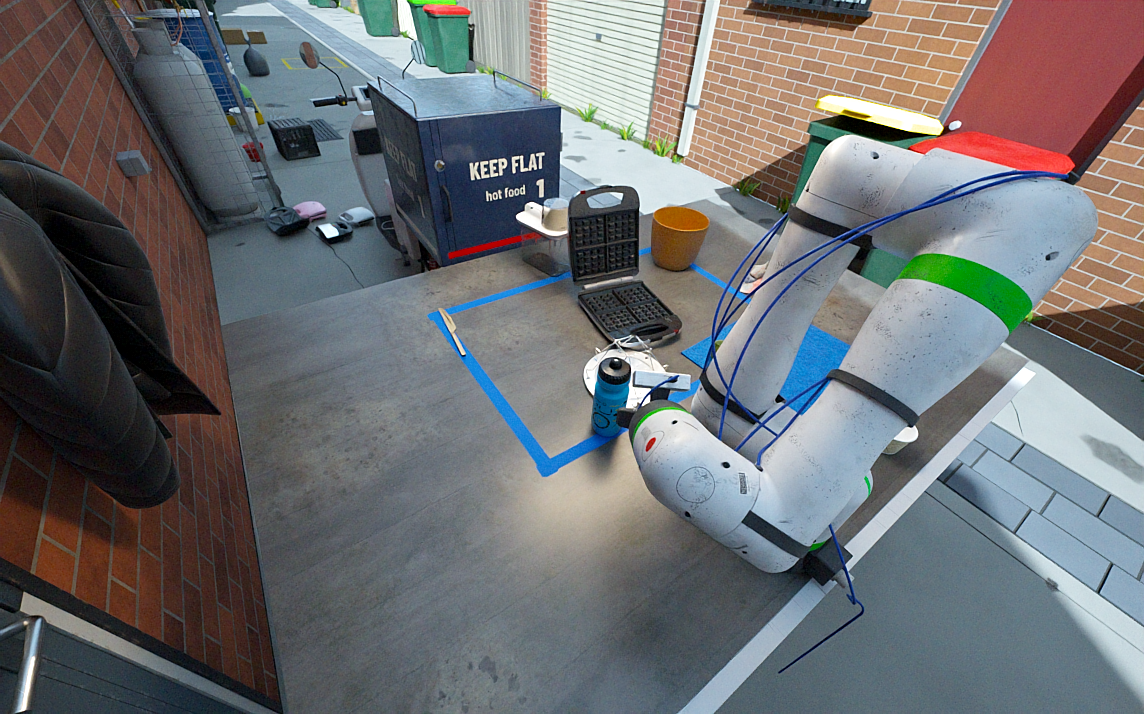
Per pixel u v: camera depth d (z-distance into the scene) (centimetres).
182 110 287.6
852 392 50.1
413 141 145.6
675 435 50.9
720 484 49.1
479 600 71.9
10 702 57.6
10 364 61.4
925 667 149.5
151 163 254.7
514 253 155.7
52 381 64.0
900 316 48.4
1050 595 170.3
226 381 219.6
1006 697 144.6
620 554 79.0
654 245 150.5
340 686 62.5
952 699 143.3
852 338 131.2
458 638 67.8
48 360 63.1
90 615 75.1
